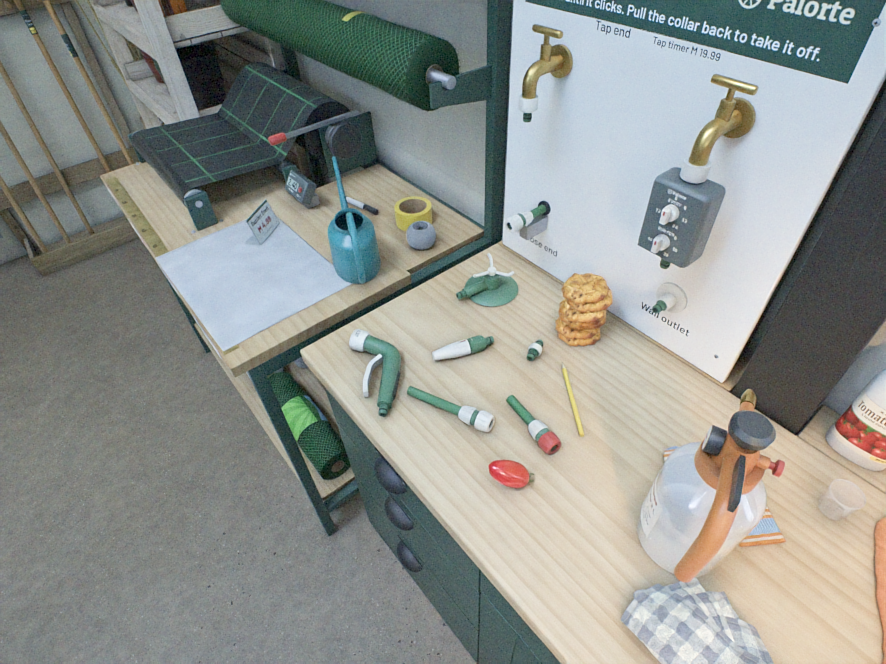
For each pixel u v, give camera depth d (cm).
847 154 67.3
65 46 247.1
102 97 268.4
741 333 85.4
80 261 277.6
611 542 74.3
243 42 211.4
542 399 92.8
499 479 77.8
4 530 169.9
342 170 157.8
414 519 104.6
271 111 155.1
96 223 299.7
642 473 81.8
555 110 93.6
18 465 187.8
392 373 94.4
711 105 71.5
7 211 264.9
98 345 231.1
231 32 171.5
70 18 239.8
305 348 103.7
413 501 97.3
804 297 74.1
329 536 165.6
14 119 249.4
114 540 166.7
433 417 90.9
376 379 97.4
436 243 132.9
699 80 71.1
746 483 56.9
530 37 90.0
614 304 105.8
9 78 232.8
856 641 63.8
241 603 152.1
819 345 75.7
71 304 252.2
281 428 122.7
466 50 117.8
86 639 145.8
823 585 68.8
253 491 178.0
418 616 148.3
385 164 173.1
